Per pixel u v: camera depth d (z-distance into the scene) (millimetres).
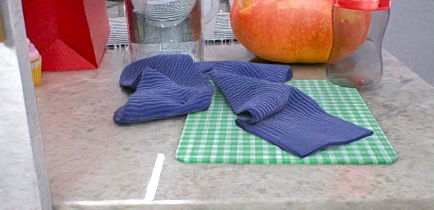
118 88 581
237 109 477
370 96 535
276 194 348
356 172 376
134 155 412
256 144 422
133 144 433
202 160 396
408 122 465
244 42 657
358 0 514
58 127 473
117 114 488
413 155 401
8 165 316
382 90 553
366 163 388
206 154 406
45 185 333
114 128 467
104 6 811
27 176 318
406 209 343
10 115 304
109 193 355
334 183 361
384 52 708
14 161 315
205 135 442
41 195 326
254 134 442
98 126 473
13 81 297
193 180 370
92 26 669
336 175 372
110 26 911
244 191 353
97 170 389
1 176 318
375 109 499
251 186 360
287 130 434
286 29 607
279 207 344
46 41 655
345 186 357
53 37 658
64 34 656
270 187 358
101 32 738
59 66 657
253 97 472
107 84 596
